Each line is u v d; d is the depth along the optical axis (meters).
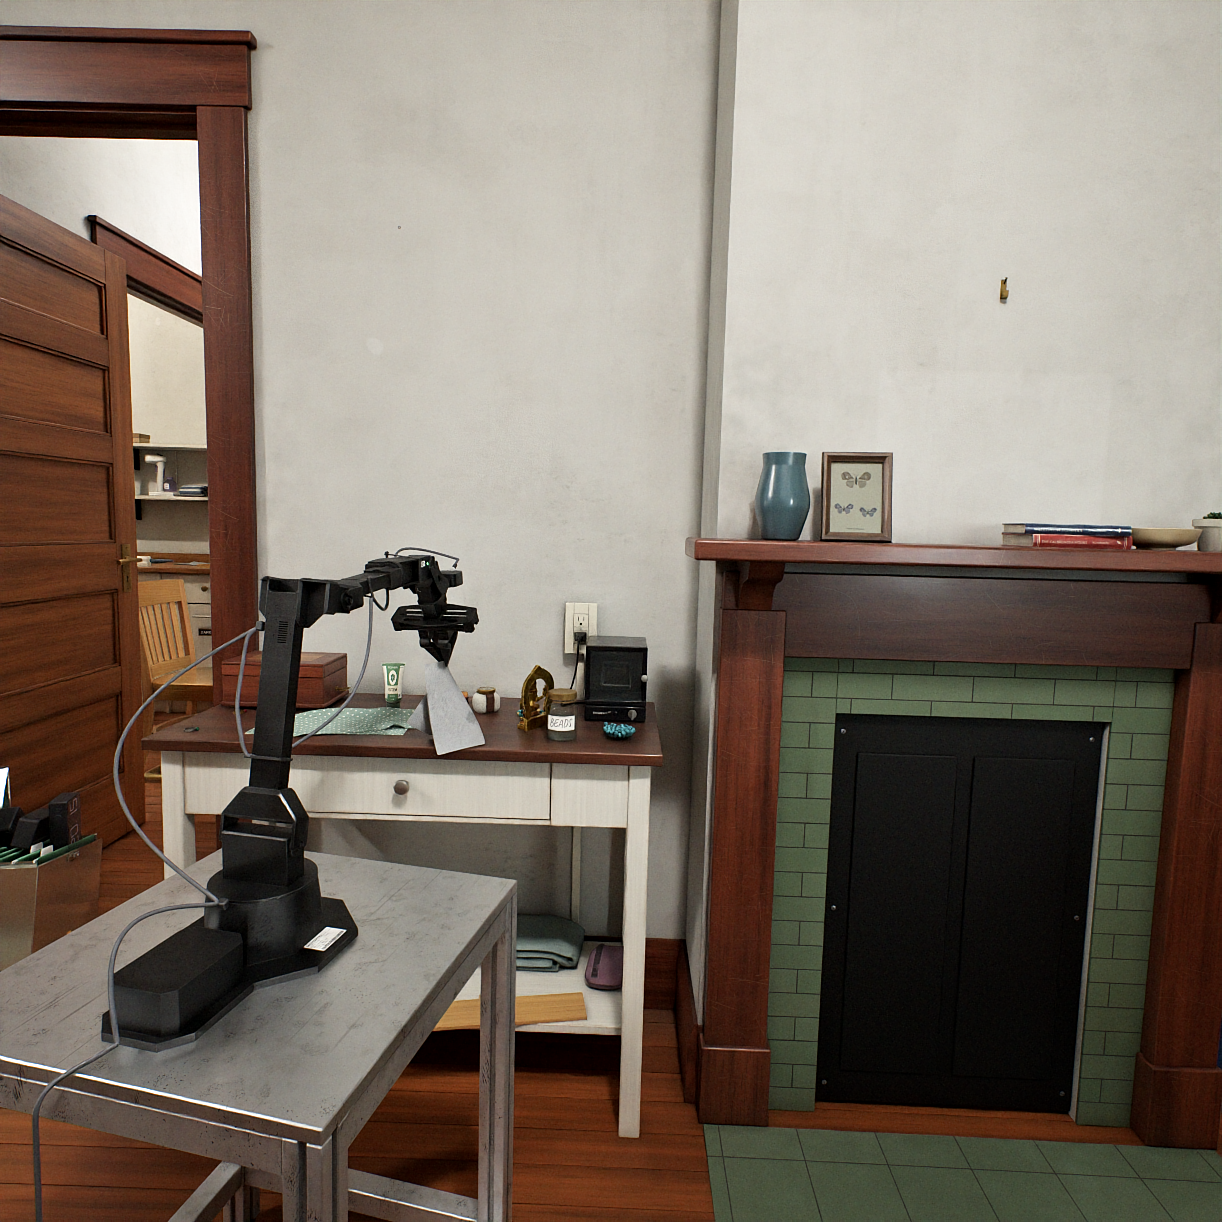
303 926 0.916
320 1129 0.659
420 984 0.865
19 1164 1.395
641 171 1.704
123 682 2.757
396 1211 1.178
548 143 1.703
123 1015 0.763
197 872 1.122
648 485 1.771
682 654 1.807
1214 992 1.476
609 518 1.780
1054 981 1.535
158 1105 0.697
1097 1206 1.359
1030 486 1.437
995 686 1.467
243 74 1.687
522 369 1.753
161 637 3.509
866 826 1.514
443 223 1.726
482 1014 1.111
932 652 1.431
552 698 1.448
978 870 1.517
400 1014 0.812
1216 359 1.406
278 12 1.692
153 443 4.602
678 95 1.687
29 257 2.299
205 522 4.852
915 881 1.523
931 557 1.251
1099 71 1.364
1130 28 1.356
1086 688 1.463
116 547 2.700
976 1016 1.547
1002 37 1.362
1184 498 1.432
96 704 2.639
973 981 1.540
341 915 0.993
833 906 1.537
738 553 1.259
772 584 1.389
